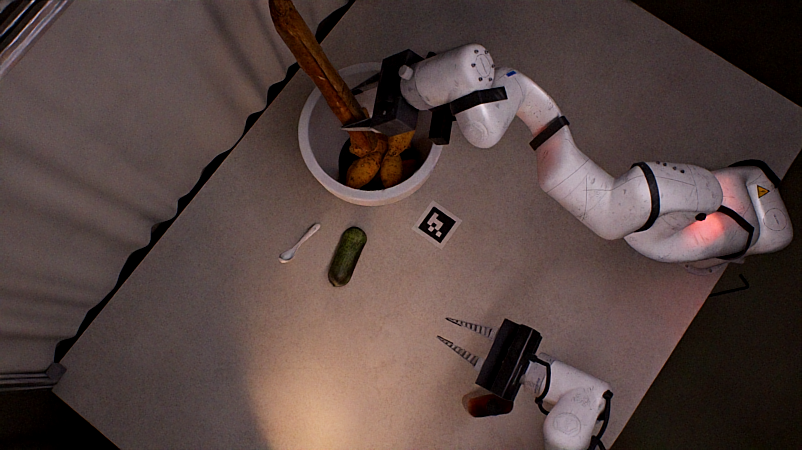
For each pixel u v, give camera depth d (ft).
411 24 5.157
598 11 5.147
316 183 4.896
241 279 4.753
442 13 5.172
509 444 4.471
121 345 4.670
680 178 3.019
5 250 3.476
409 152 4.767
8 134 2.941
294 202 4.868
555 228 4.784
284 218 4.844
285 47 4.822
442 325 4.652
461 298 4.690
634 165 3.032
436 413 4.525
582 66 5.051
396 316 4.673
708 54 5.050
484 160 4.906
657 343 4.593
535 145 3.283
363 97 4.463
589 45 5.087
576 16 5.142
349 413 4.537
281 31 3.239
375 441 4.494
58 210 3.630
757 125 4.919
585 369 4.566
